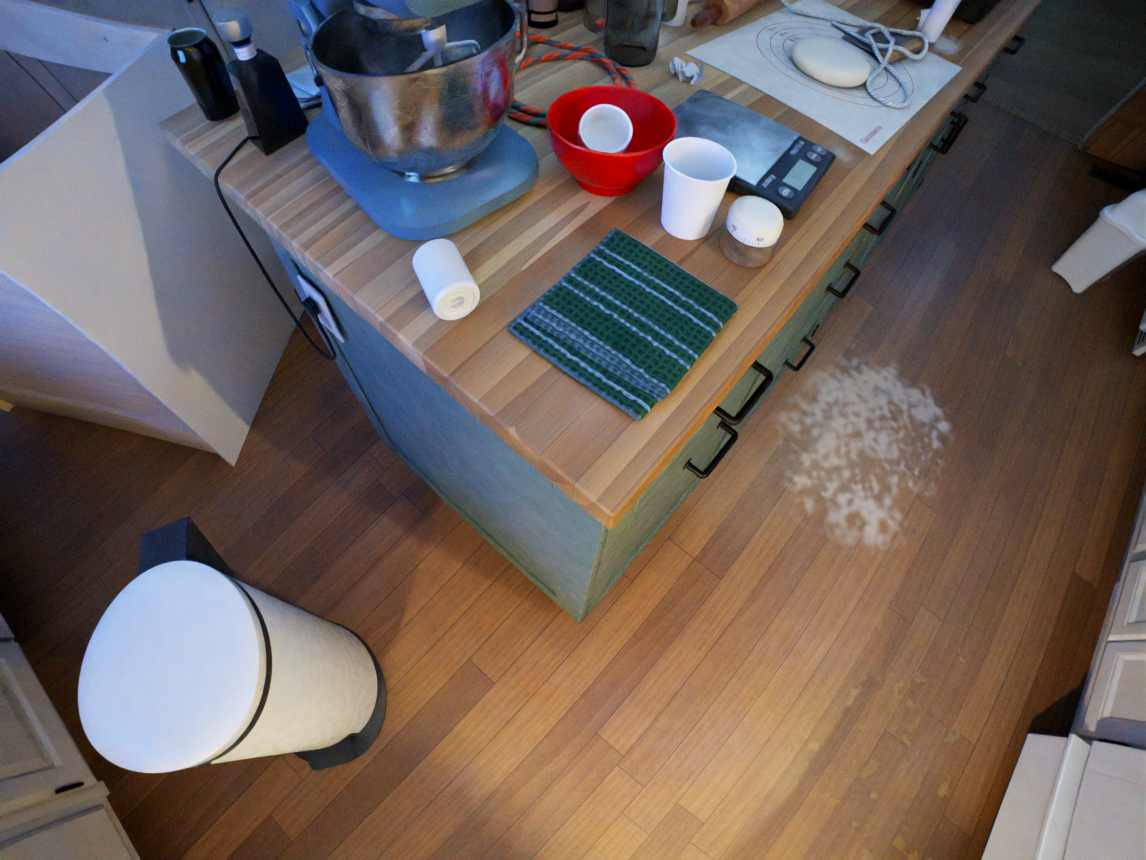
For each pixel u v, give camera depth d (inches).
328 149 25.28
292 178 26.32
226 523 53.90
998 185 85.26
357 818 42.48
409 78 17.25
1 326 37.26
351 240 24.23
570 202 25.52
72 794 36.79
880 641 50.97
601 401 20.92
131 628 26.84
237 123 28.86
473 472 34.60
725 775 45.52
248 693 26.20
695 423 20.78
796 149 27.01
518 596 52.38
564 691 48.70
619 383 21.00
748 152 26.32
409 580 52.56
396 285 23.06
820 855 42.07
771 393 62.98
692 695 48.79
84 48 37.81
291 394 60.90
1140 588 46.45
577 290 22.57
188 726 24.89
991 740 46.30
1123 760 36.36
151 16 53.47
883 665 49.89
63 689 45.24
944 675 49.28
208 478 55.98
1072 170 89.23
